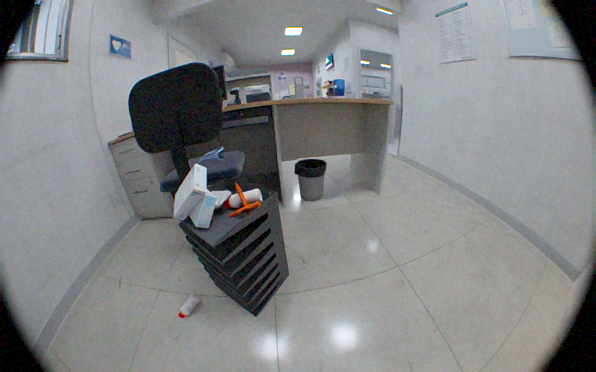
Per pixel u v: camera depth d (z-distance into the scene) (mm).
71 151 431
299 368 312
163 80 409
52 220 272
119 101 815
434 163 1405
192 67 422
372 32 2427
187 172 565
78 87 392
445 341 257
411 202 1092
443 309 369
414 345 297
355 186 1424
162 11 867
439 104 1175
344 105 1216
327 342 389
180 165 546
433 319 353
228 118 862
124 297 439
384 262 669
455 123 1040
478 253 518
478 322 242
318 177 1167
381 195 1239
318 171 1120
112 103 743
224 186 631
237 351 360
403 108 1746
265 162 1609
